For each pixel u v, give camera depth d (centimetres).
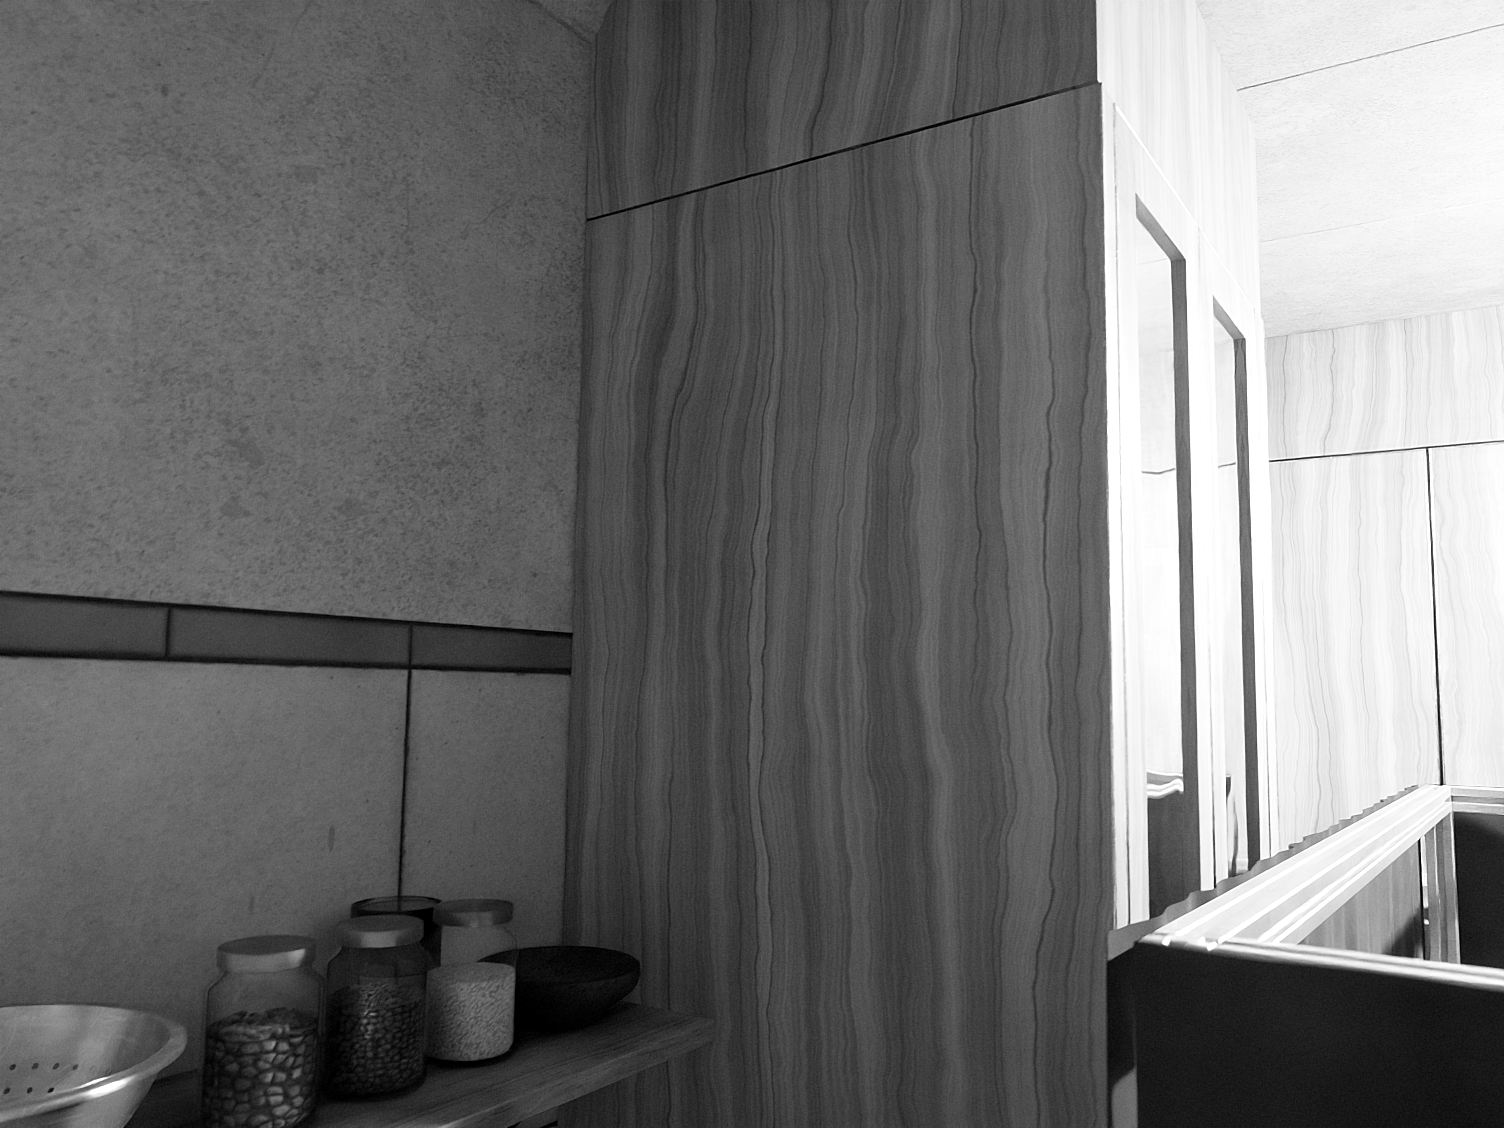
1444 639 251.7
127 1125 82.3
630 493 132.2
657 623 128.3
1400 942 171.1
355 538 110.5
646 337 133.1
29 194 87.2
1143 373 172.6
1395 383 261.9
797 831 116.2
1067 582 103.6
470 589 122.4
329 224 109.6
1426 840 193.3
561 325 136.0
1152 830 165.7
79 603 89.0
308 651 105.7
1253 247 170.5
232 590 99.6
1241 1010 62.9
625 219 136.6
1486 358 252.7
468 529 122.5
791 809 116.8
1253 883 88.7
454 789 119.3
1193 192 138.1
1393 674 256.3
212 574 98.2
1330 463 267.4
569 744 133.6
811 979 113.7
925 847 108.5
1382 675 257.5
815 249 121.6
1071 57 108.1
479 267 125.5
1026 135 109.8
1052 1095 100.0
